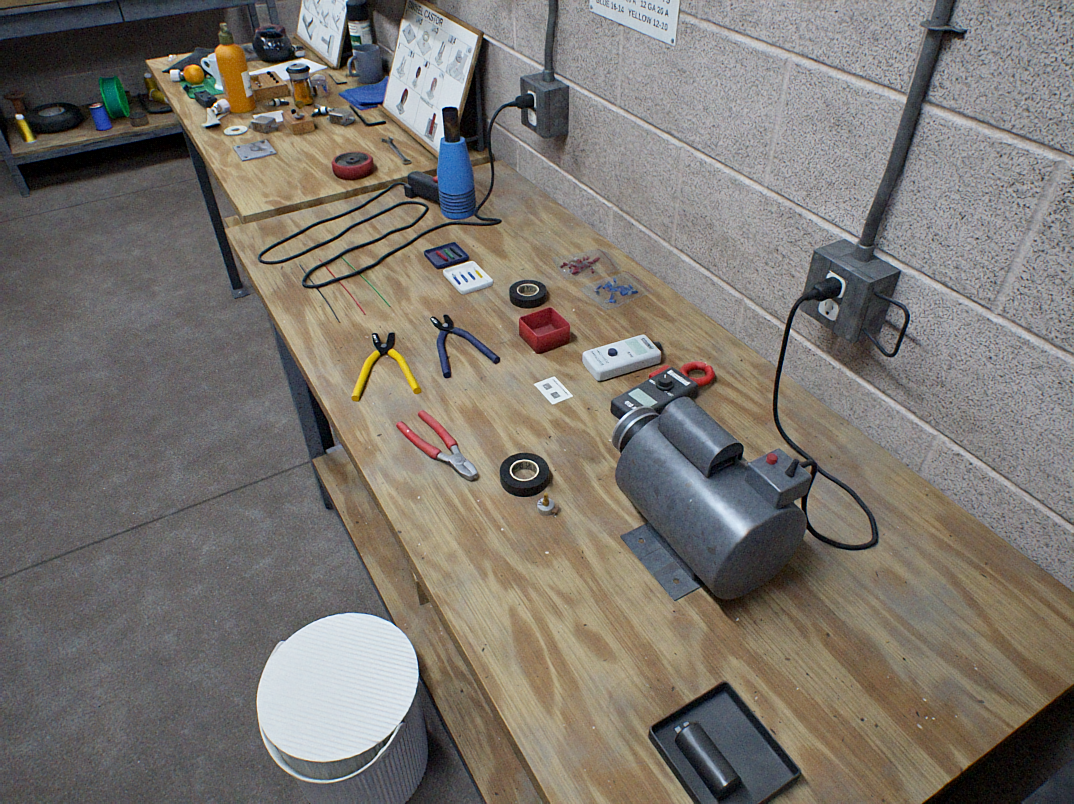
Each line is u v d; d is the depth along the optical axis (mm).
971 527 1055
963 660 905
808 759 820
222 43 2135
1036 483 981
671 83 1327
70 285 3220
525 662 909
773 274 1269
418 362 1344
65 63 4087
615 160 1554
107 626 1984
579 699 873
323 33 2587
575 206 1755
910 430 1129
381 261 1602
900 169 989
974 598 969
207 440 2503
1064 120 809
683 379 1254
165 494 2327
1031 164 854
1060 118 812
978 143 897
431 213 1760
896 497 1097
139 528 2228
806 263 1197
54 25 3510
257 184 1883
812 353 1252
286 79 2454
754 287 1320
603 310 1458
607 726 849
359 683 1501
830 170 1096
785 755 807
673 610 960
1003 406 984
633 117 1458
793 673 895
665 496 938
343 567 2116
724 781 770
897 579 992
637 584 990
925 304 1034
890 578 993
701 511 899
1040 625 939
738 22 1152
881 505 1086
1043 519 990
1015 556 1017
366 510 1982
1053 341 900
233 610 2016
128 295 3158
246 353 2853
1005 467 1012
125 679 1871
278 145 2061
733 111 1222
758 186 1234
